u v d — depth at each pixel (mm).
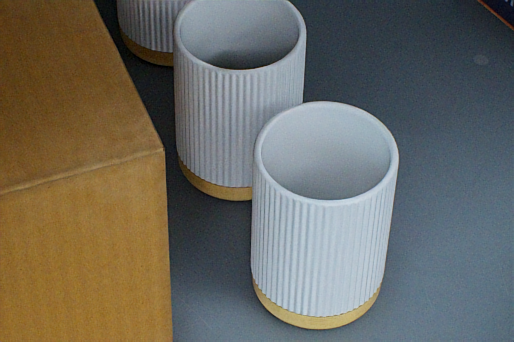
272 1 814
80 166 594
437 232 835
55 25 653
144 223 632
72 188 599
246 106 786
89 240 626
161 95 910
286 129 756
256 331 784
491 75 927
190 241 827
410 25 959
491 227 838
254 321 789
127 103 619
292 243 731
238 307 795
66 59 638
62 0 665
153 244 645
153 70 926
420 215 843
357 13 967
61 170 592
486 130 892
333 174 790
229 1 821
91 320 666
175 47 787
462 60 936
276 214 724
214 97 785
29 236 609
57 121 611
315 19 962
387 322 789
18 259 617
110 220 622
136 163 603
